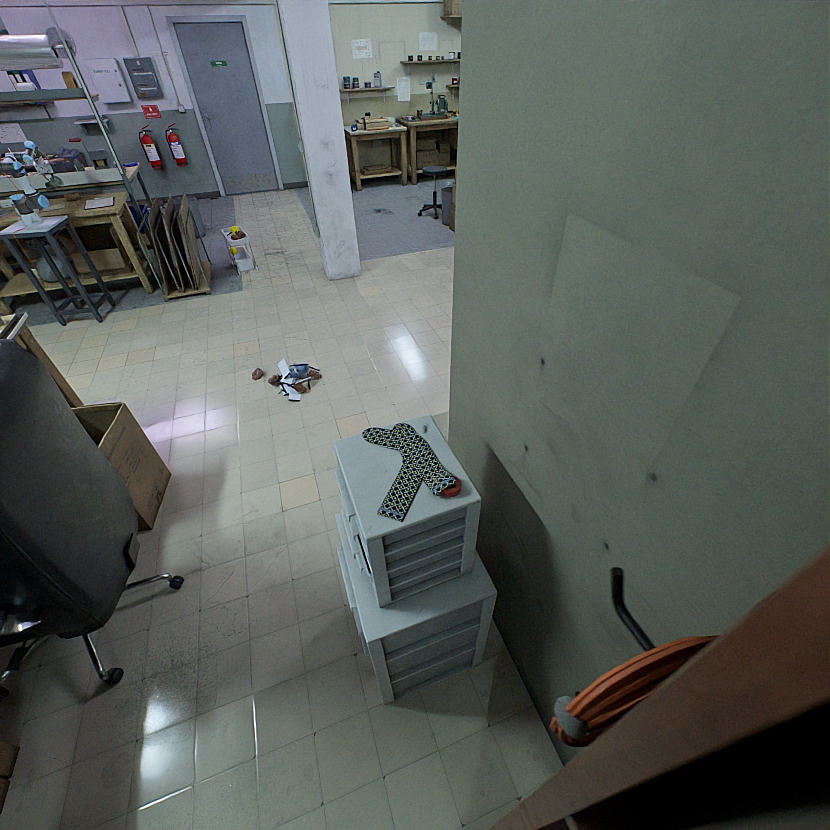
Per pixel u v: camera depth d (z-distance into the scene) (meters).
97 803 1.365
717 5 0.436
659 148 0.536
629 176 0.589
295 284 4.224
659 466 0.669
